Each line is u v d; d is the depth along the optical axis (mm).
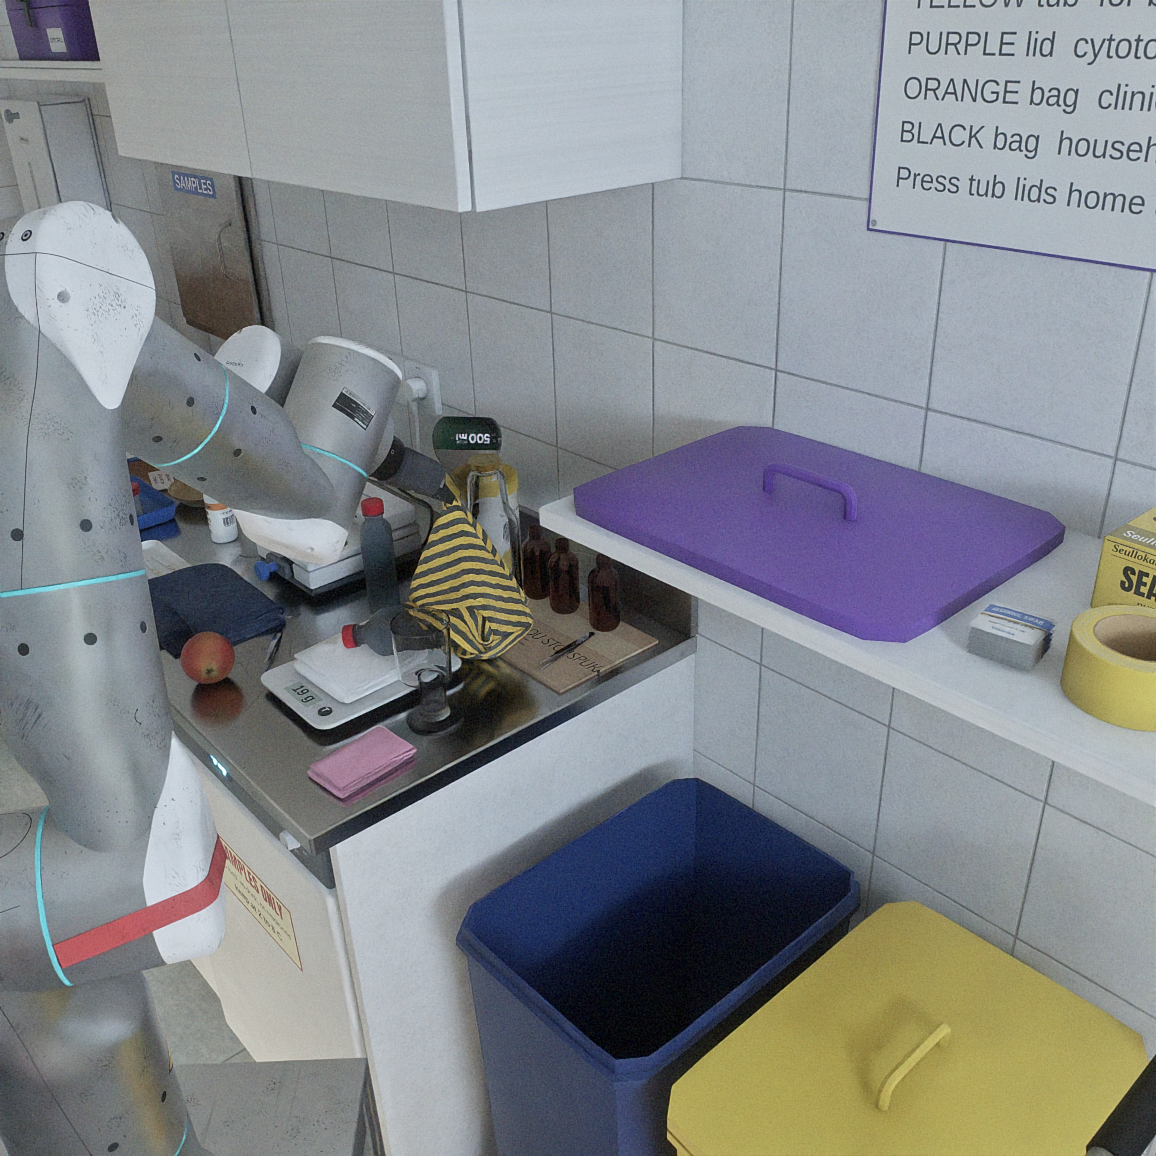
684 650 1525
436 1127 1513
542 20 1087
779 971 1194
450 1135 1541
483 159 1095
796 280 1212
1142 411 976
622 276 1415
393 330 1872
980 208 1024
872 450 1212
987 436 1101
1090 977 1224
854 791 1409
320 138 1246
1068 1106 1007
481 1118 1578
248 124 1359
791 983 1151
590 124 1169
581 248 1455
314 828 1195
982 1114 1004
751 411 1326
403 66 1088
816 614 919
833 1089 1033
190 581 1661
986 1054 1061
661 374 1421
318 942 1377
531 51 1090
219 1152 958
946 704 833
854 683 1347
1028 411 1058
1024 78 953
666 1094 1129
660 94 1220
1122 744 758
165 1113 808
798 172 1163
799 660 1405
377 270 1847
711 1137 993
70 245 670
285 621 1604
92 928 683
